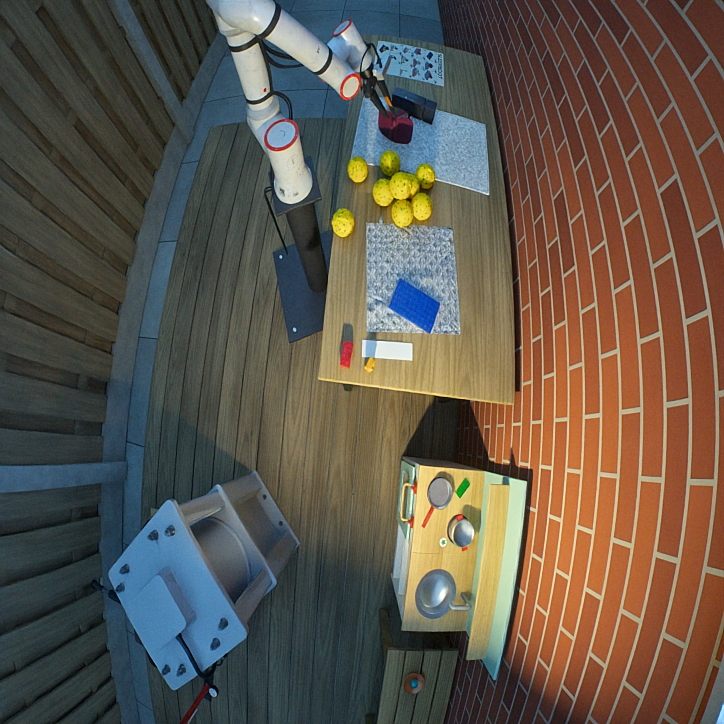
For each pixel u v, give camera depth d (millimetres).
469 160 1024
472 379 930
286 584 1554
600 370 535
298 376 1688
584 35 401
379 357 948
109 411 1521
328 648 1497
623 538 396
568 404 657
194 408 1693
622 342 461
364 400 1658
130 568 775
